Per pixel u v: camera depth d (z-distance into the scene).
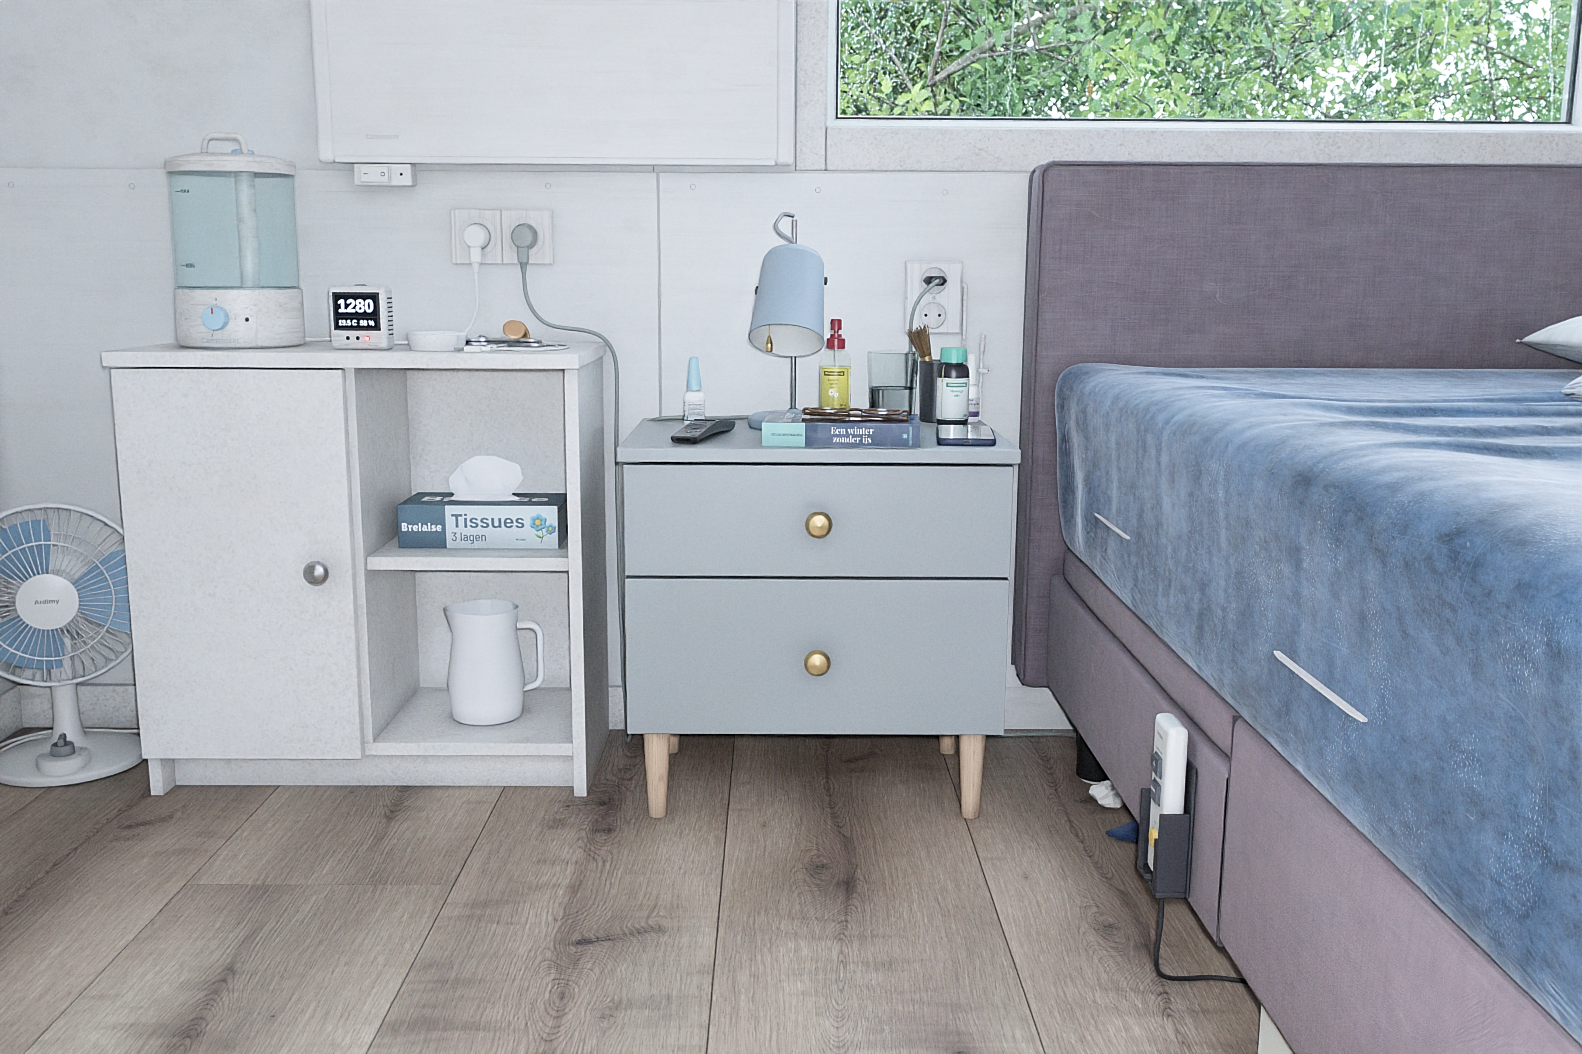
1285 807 1.124
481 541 1.969
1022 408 2.113
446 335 1.856
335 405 1.840
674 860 1.755
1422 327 2.021
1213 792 1.302
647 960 1.503
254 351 1.837
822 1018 1.389
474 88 2.038
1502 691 0.776
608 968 1.485
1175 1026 1.378
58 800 1.939
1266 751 1.176
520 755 1.952
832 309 2.133
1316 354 2.028
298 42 2.062
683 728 1.820
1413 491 0.927
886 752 2.150
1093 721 1.792
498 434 2.136
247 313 1.868
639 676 1.807
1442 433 1.215
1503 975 0.798
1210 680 1.310
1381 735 0.937
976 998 1.429
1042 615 2.100
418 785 2.001
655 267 2.120
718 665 1.805
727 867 1.736
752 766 2.086
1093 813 1.915
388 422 2.019
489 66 2.032
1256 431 1.244
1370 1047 0.958
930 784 2.018
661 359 2.145
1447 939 0.855
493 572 2.175
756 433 1.905
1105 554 1.714
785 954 1.518
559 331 2.136
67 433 2.159
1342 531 0.988
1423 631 0.869
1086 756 2.020
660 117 2.047
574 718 1.943
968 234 2.114
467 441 2.138
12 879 1.690
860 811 1.917
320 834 1.829
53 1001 1.412
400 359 1.824
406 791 1.979
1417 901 0.898
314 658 1.903
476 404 2.127
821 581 1.786
